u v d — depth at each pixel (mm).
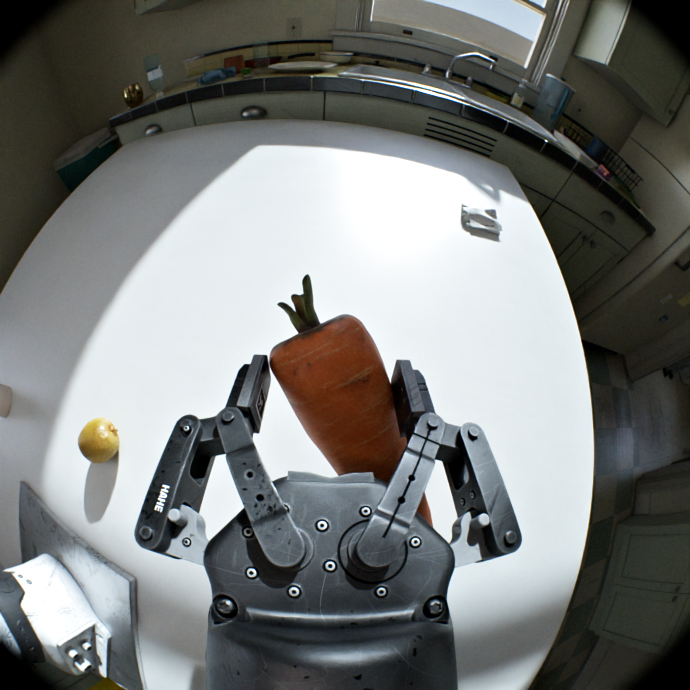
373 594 52
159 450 215
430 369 275
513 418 256
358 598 51
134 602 125
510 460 236
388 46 628
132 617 110
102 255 316
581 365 294
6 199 466
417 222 375
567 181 582
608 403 1113
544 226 799
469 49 563
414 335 290
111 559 147
